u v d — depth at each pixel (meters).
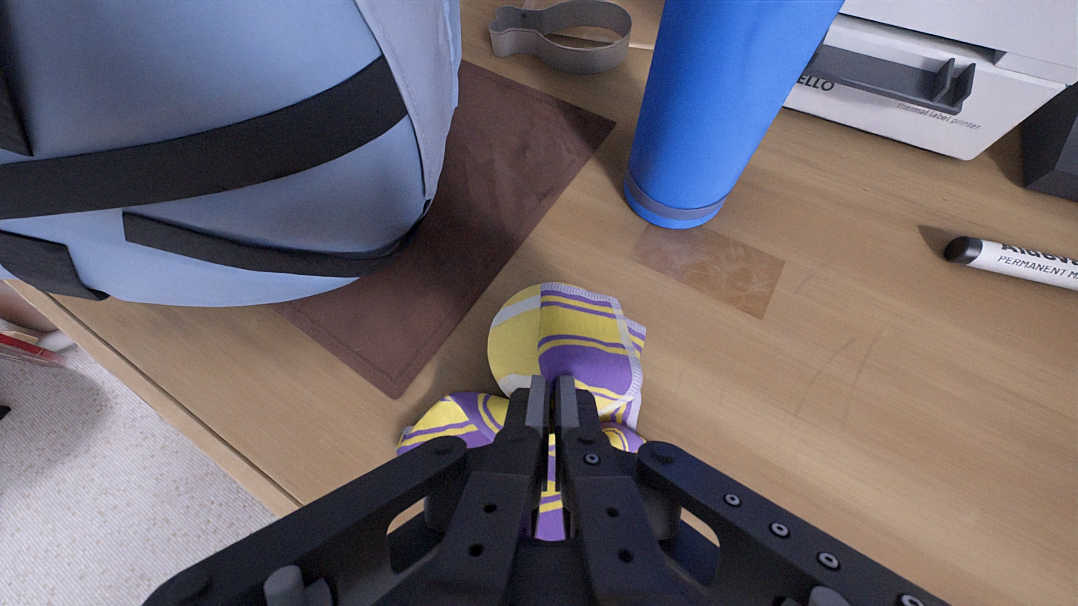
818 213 0.263
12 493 1.047
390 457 0.210
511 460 0.090
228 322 0.248
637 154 0.233
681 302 0.240
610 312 0.173
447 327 0.239
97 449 1.085
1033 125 0.274
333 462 0.210
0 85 0.086
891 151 0.283
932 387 0.213
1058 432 0.201
